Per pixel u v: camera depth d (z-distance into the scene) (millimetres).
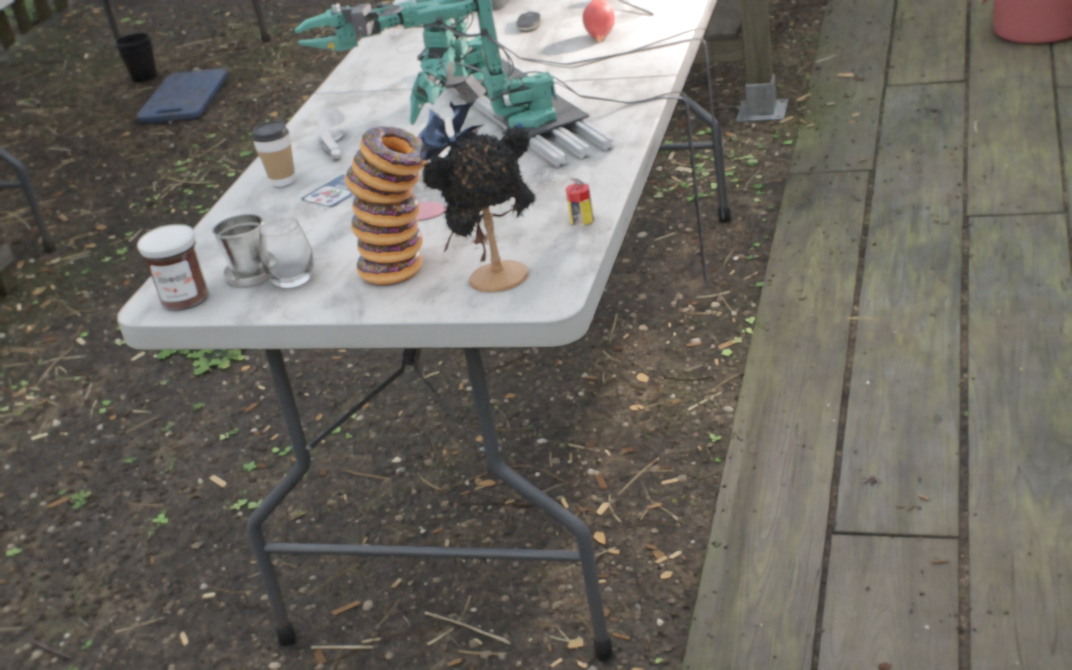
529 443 3285
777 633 2674
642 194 4251
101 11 6451
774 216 4023
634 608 2787
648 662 2665
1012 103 4379
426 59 2903
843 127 4421
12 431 3649
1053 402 3135
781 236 3912
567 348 3600
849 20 5129
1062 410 3108
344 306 2364
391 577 2967
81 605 3043
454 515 3101
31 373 3878
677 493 3057
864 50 4887
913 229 3842
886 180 4093
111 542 3209
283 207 2713
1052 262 3603
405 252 2382
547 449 3257
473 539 3029
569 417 3348
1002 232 3760
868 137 4337
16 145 5255
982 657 2562
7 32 6086
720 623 2715
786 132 4459
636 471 3138
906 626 2645
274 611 2805
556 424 3333
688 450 3173
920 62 4733
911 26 4996
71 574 3136
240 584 3021
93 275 4311
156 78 5641
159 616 2975
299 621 2896
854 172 4161
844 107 4539
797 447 3127
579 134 2800
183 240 2384
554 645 2732
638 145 2719
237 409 3584
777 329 3529
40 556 3205
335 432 3436
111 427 3600
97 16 6396
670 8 3302
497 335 2267
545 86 2789
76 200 4783
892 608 2687
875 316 3515
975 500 2907
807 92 4679
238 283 2467
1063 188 3916
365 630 2846
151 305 2461
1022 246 3688
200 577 3060
